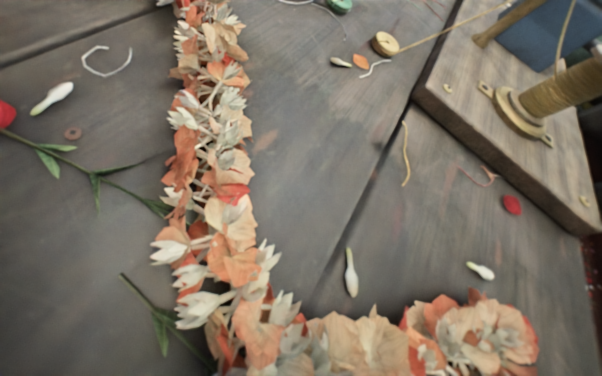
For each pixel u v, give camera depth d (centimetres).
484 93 22.3
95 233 9.9
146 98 13.4
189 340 9.3
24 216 9.5
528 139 21.2
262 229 12.2
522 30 28.5
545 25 27.5
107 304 9.1
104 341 8.6
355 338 8.9
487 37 26.7
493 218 17.8
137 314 9.2
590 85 18.0
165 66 14.8
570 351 14.6
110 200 10.7
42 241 9.3
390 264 13.4
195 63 13.4
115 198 10.7
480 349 10.3
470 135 20.0
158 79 14.3
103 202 10.5
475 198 18.2
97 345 8.5
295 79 18.0
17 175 10.0
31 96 11.6
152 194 11.3
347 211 14.2
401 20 28.3
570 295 16.7
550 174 19.7
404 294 12.9
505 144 19.6
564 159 21.6
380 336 9.5
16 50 12.4
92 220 10.1
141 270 9.9
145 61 14.5
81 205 10.2
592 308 114.7
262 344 7.9
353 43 22.8
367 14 26.3
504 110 21.1
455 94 20.7
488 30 26.6
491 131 19.8
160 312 9.1
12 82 11.6
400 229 14.7
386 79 21.8
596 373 14.5
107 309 9.0
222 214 9.7
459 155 20.0
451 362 12.1
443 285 13.9
